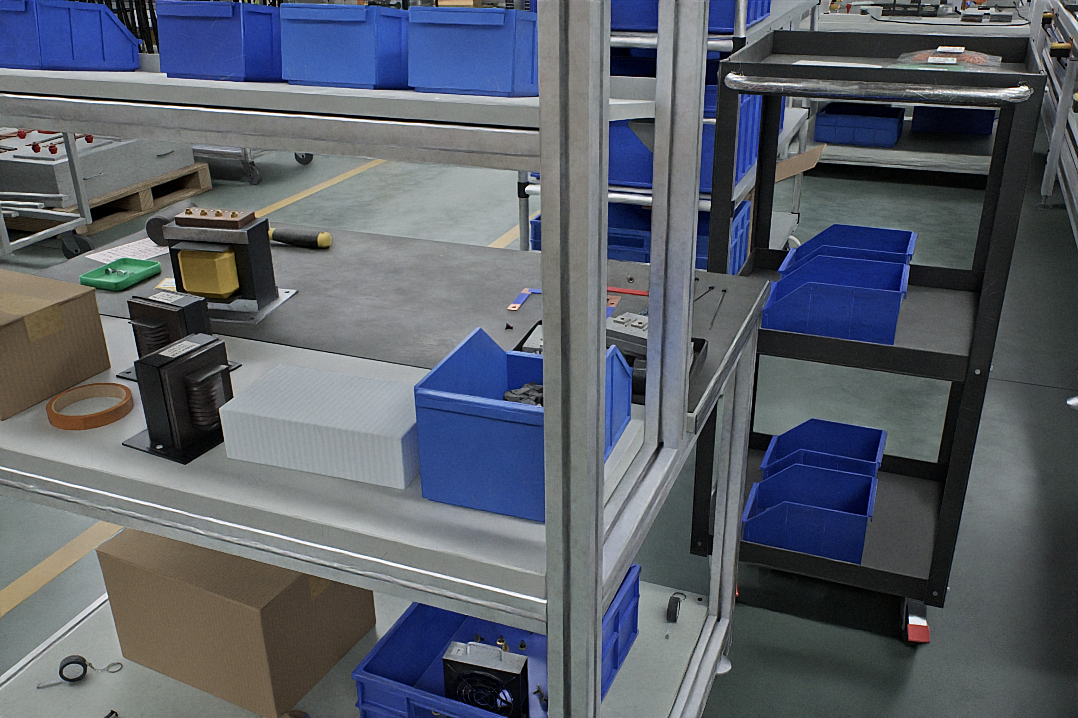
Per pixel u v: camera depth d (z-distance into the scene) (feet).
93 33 3.732
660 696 5.132
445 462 3.081
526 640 5.473
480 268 5.209
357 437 3.218
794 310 5.651
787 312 5.670
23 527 7.434
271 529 3.181
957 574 6.758
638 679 5.246
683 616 5.702
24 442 3.573
